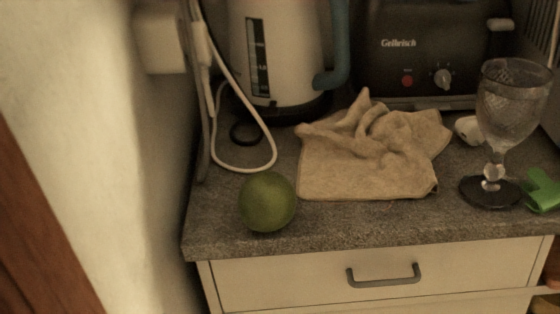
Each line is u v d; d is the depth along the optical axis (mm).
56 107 361
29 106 324
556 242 840
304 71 776
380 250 689
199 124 878
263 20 712
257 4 700
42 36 349
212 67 941
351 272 699
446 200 679
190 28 569
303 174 708
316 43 776
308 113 808
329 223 637
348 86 904
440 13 746
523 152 775
